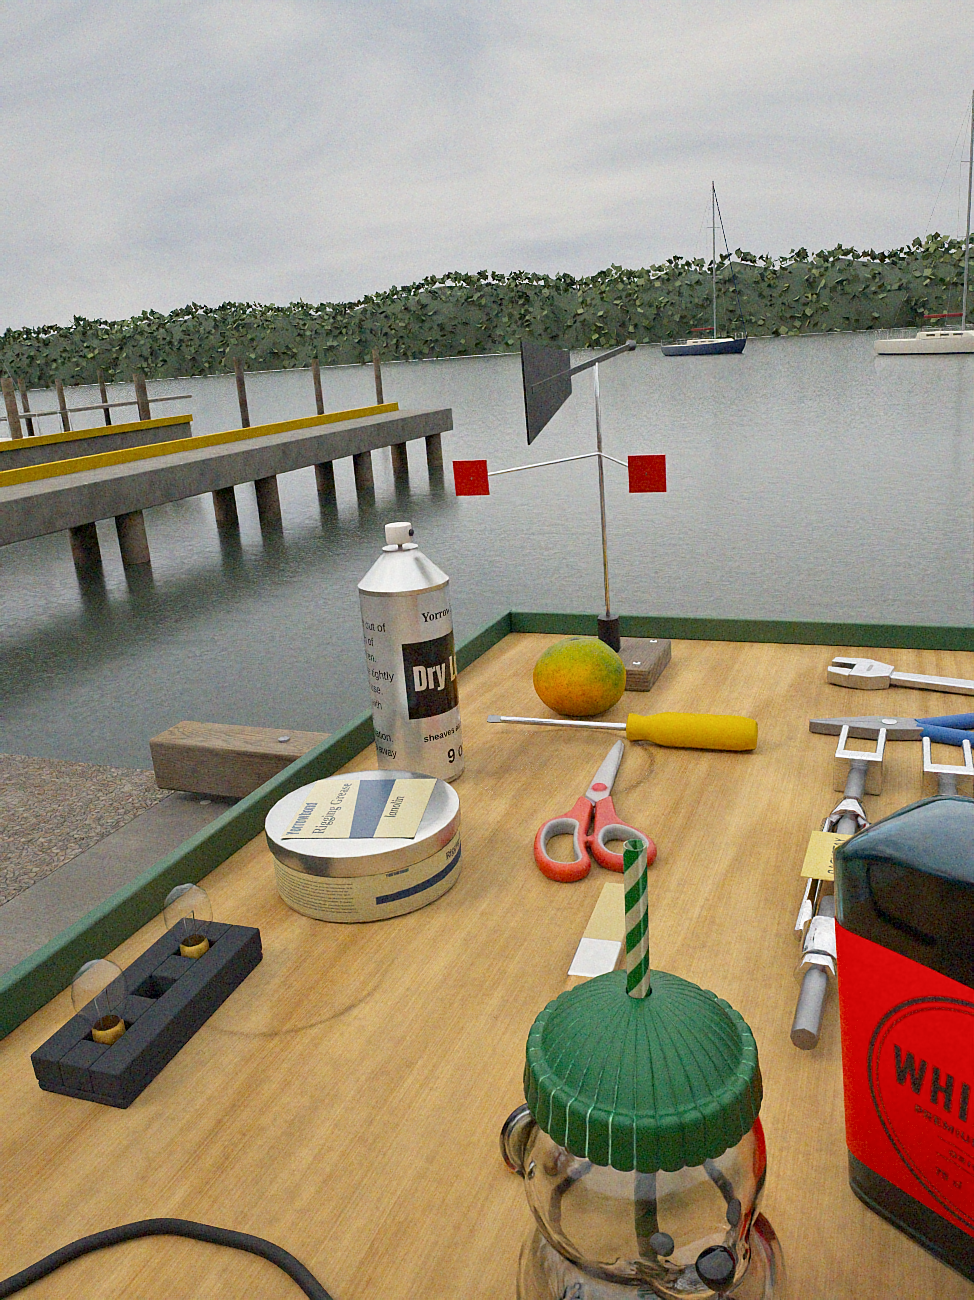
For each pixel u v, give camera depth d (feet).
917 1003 1.057
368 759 2.651
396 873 1.868
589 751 2.597
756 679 3.033
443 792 2.061
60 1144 1.385
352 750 2.654
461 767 2.497
